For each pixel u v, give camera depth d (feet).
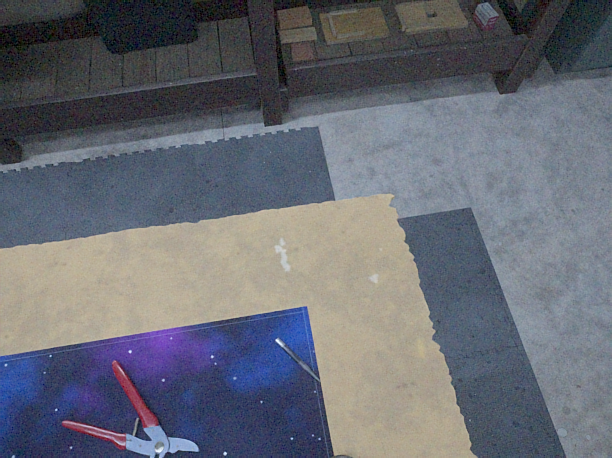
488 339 5.595
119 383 2.523
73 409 2.462
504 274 6.011
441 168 6.776
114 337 2.640
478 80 7.567
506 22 6.836
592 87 7.482
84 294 2.765
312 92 6.660
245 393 2.496
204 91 6.262
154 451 2.332
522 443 5.067
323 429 2.411
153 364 2.569
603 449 5.062
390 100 7.380
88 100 6.032
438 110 7.280
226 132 7.110
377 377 2.534
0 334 2.656
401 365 2.563
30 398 2.489
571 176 6.698
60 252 2.893
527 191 6.586
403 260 2.852
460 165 6.798
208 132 7.113
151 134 7.106
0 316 2.705
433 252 6.129
